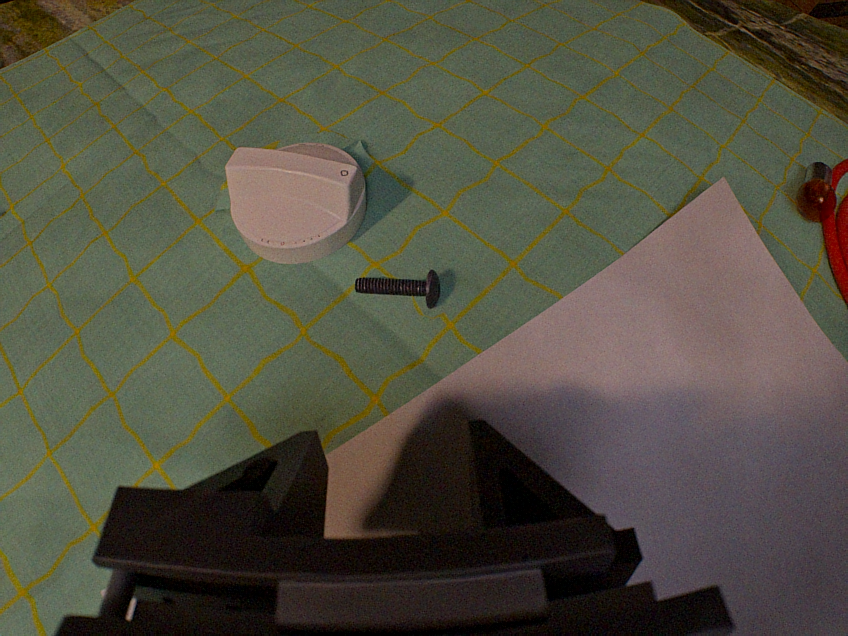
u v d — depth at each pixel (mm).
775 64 288
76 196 221
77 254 205
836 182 224
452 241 205
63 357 181
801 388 176
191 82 258
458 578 70
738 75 275
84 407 172
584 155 229
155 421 171
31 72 278
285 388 178
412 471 165
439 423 173
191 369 181
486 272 199
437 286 184
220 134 236
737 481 161
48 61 284
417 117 239
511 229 209
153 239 207
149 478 161
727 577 145
